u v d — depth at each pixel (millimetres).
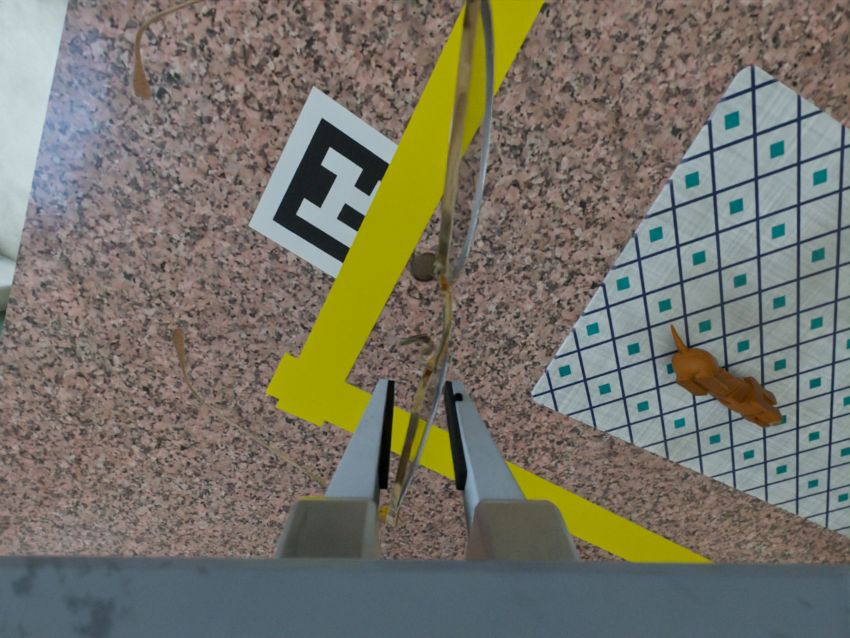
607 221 186
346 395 217
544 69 163
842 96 169
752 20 158
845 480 242
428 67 162
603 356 208
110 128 168
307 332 203
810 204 182
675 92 167
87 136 169
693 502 250
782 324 204
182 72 161
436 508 247
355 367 211
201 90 163
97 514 244
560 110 169
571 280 196
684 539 261
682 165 175
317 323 201
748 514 254
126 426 221
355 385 215
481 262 192
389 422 78
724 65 164
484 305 200
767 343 208
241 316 199
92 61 159
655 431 226
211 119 167
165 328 201
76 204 178
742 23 159
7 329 199
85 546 253
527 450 233
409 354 209
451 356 210
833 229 187
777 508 253
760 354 210
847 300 200
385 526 252
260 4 153
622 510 251
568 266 193
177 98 164
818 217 185
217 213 181
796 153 174
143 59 159
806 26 159
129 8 153
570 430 228
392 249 188
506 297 198
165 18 154
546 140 173
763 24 159
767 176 178
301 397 216
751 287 196
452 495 244
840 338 207
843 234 188
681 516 254
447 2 154
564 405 219
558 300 199
